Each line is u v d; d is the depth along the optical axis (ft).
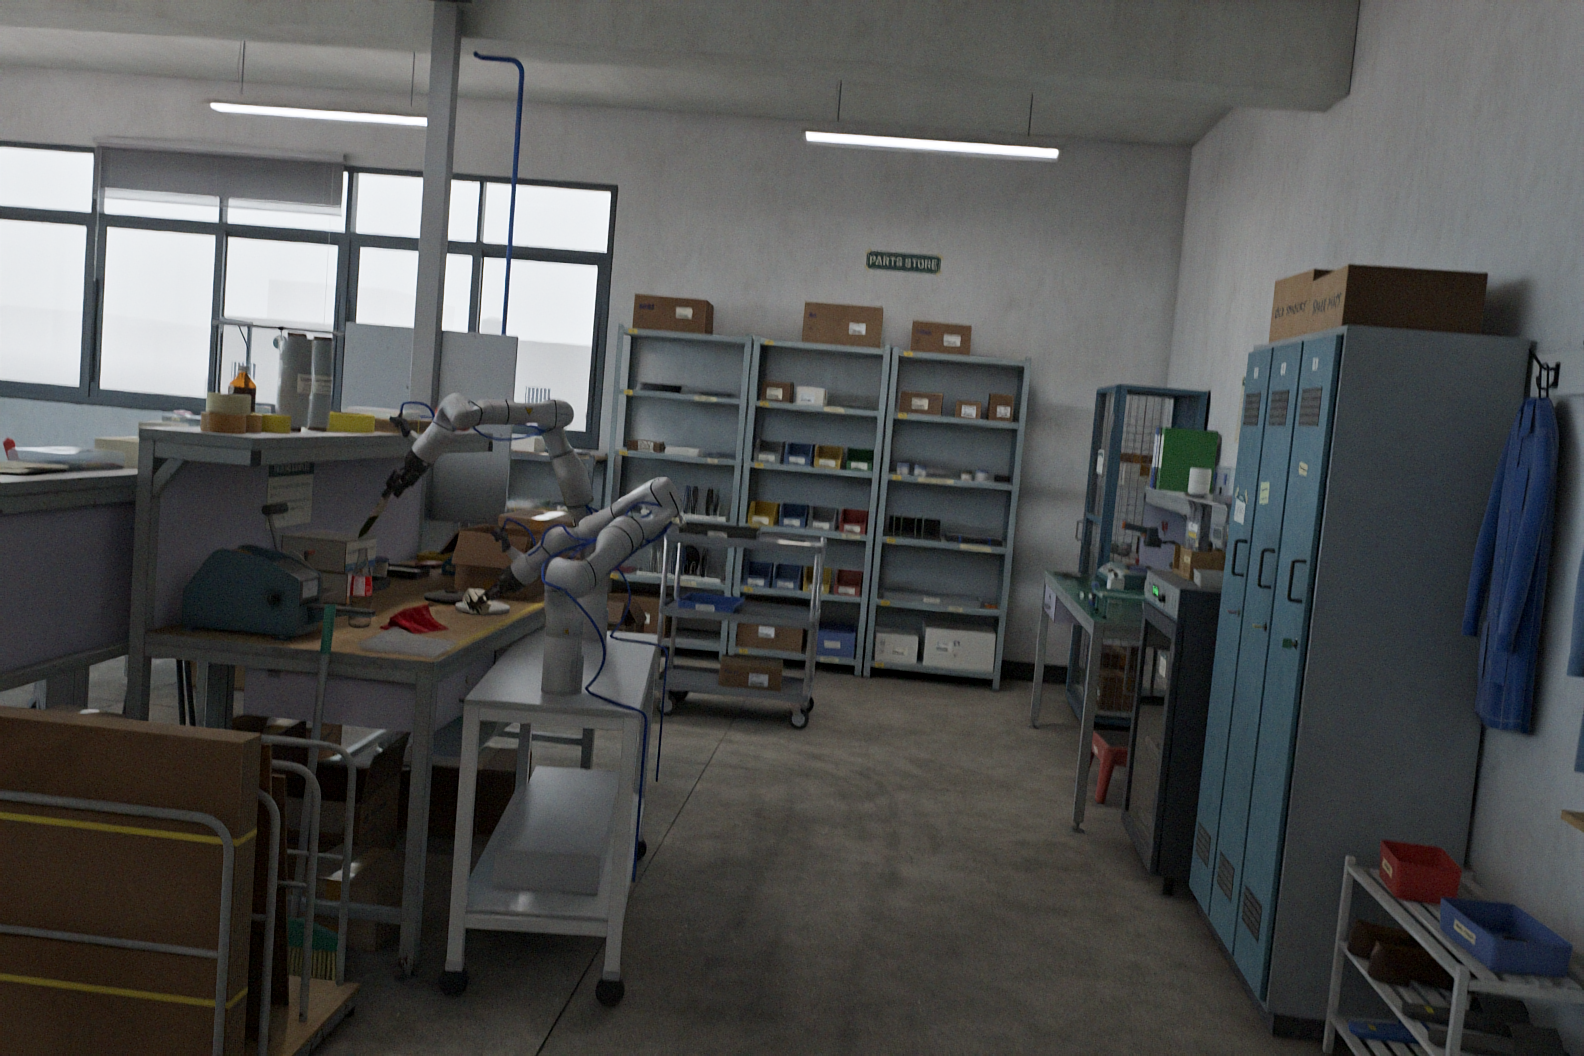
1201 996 12.010
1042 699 24.950
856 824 16.237
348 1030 10.031
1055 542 26.468
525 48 17.401
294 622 11.082
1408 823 11.075
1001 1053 10.572
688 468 26.998
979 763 19.736
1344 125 16.306
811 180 26.394
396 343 17.423
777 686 21.124
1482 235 11.975
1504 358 10.757
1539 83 11.120
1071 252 26.058
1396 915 9.860
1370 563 10.957
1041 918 13.609
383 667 10.753
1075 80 16.648
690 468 26.995
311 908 9.621
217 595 11.124
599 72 23.837
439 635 11.863
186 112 27.387
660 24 16.865
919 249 26.305
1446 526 10.886
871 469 25.432
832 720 21.716
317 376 12.751
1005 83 17.078
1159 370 26.068
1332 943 11.196
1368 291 11.090
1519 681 10.084
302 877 10.627
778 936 12.548
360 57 24.258
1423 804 11.054
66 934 8.457
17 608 9.869
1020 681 26.577
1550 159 10.796
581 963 11.573
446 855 13.944
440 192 16.988
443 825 14.573
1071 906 14.034
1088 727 16.615
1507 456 10.530
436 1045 9.919
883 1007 11.219
